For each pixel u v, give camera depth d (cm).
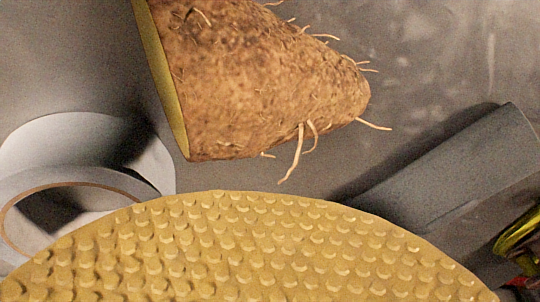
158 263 7.0
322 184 31.1
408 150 30.2
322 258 7.6
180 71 13.6
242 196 9.2
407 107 26.9
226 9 15.0
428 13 21.9
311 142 27.4
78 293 6.3
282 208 8.9
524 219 42.1
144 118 23.1
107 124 21.8
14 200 19.6
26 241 23.1
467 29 23.2
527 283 43.0
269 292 6.8
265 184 29.7
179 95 13.7
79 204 27.2
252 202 9.1
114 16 18.5
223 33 14.6
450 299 7.0
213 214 8.4
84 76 20.4
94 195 26.9
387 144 29.2
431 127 28.9
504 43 24.5
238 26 15.2
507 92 27.8
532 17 23.5
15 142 20.6
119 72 20.7
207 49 14.2
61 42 18.9
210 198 9.0
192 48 13.9
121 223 7.9
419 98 26.5
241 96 15.1
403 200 30.5
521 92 28.1
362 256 7.8
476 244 45.1
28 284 6.4
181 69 13.6
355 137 28.0
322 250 7.8
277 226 8.4
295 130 18.3
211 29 14.4
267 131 16.8
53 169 18.7
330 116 19.2
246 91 15.2
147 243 7.5
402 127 28.2
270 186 30.0
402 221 32.4
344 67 19.2
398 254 8.0
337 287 6.9
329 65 18.2
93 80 20.7
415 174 29.6
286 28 17.5
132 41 19.6
